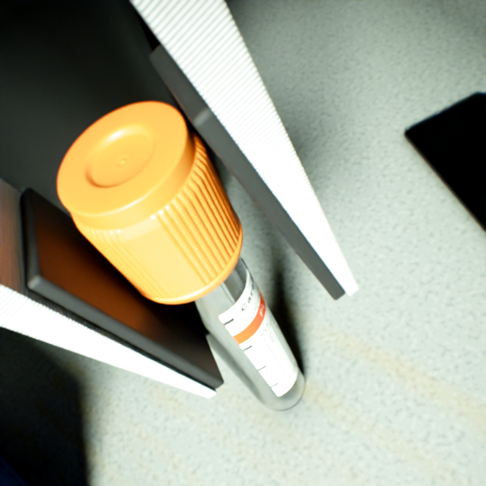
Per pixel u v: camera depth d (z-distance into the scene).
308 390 0.115
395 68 0.149
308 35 0.171
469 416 0.100
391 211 0.128
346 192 0.136
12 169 0.094
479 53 0.140
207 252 0.051
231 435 0.117
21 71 0.079
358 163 0.138
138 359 0.054
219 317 0.065
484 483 0.094
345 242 0.129
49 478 0.130
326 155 0.144
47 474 0.131
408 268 0.119
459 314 0.110
